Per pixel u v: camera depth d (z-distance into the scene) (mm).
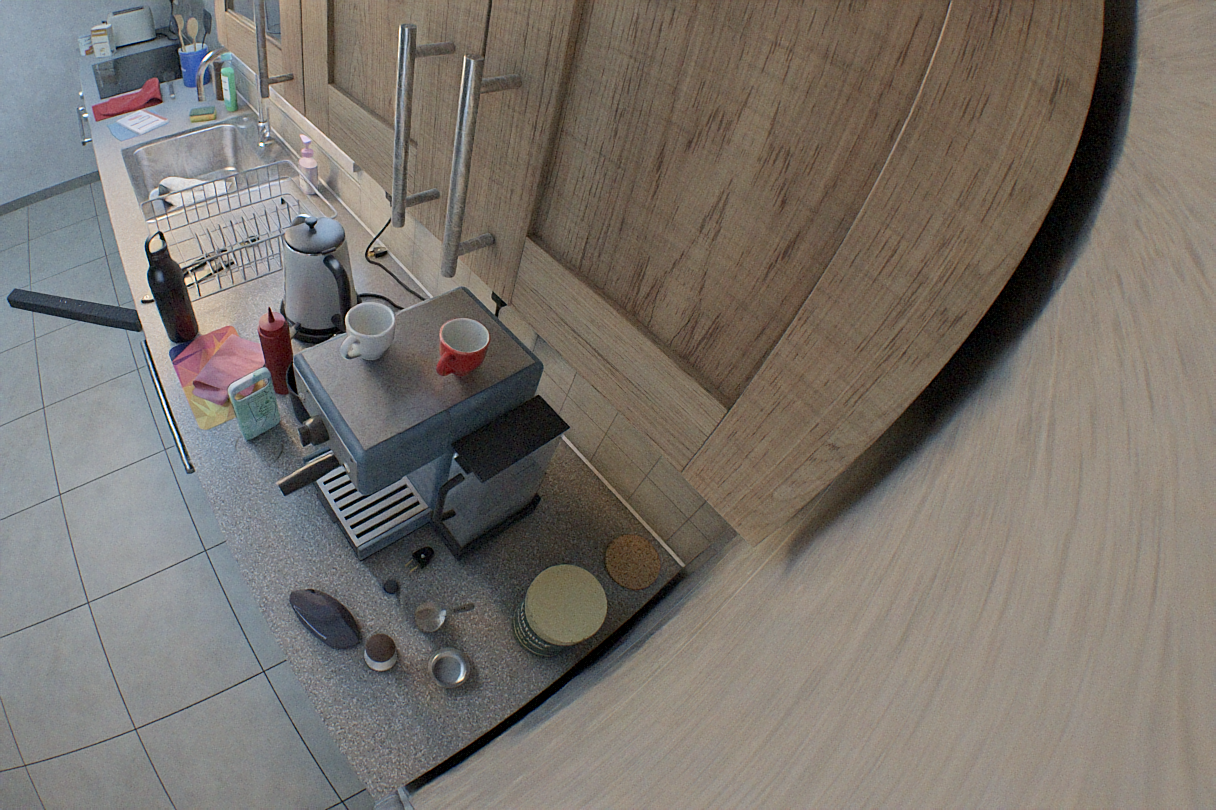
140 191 1478
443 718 636
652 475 821
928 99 142
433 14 371
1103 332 63
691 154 255
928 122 145
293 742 1222
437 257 1159
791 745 87
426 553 806
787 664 139
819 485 239
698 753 129
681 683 230
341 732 610
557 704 541
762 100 211
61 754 1032
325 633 700
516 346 727
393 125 494
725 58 218
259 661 1383
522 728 545
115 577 1491
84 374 2058
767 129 215
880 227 178
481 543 812
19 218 2809
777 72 199
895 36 148
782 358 241
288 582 762
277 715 1273
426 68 404
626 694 312
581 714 364
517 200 375
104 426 1895
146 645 1355
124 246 1295
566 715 414
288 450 931
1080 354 74
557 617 639
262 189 1520
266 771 1148
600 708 332
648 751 167
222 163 1898
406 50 346
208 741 1182
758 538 285
